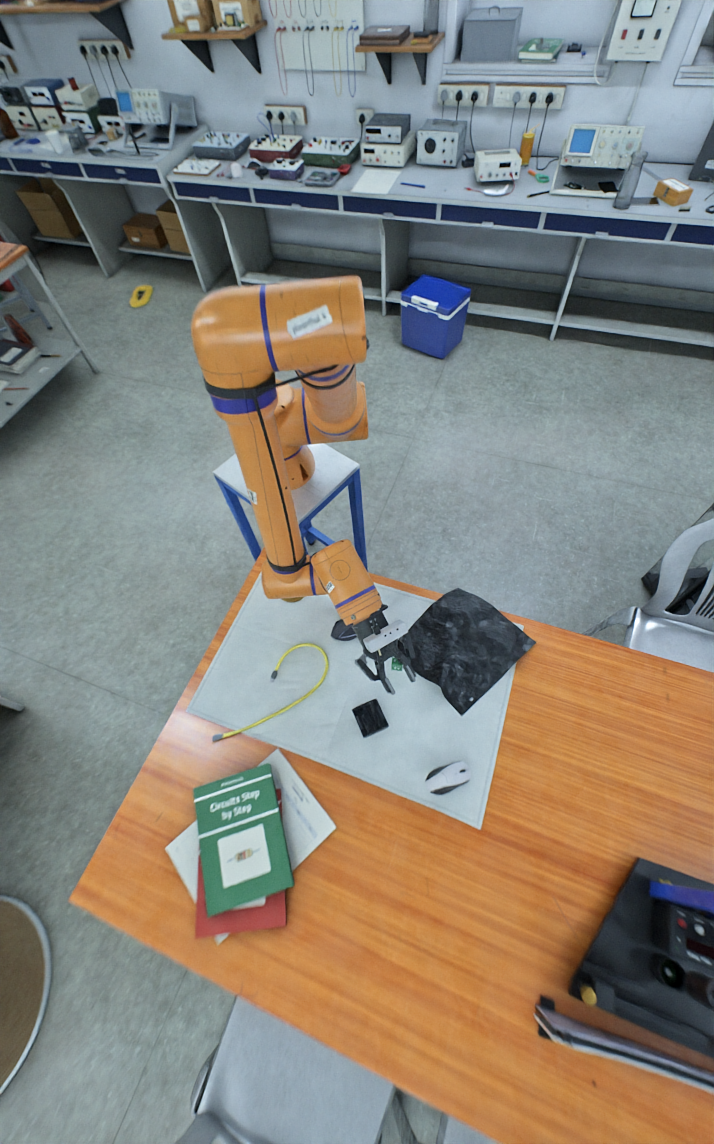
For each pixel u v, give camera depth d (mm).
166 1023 1401
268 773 998
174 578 2216
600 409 2582
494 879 902
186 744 1076
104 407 2906
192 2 2488
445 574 2120
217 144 2871
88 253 3973
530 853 920
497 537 2201
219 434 2704
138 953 1493
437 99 2584
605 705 1052
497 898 887
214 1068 1035
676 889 778
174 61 2870
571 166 2495
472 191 2457
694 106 2273
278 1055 1041
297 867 936
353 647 1167
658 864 870
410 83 2570
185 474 2560
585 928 855
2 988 1308
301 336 670
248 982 850
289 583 1089
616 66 2257
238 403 745
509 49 2352
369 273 3480
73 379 3077
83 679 1987
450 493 2357
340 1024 812
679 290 2884
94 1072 1358
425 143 2565
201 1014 1406
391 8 2364
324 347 683
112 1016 1419
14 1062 1351
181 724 1100
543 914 869
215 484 2506
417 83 2560
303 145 2936
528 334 2969
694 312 2960
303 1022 817
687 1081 715
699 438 2423
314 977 847
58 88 3071
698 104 2264
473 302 2987
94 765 1802
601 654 1112
